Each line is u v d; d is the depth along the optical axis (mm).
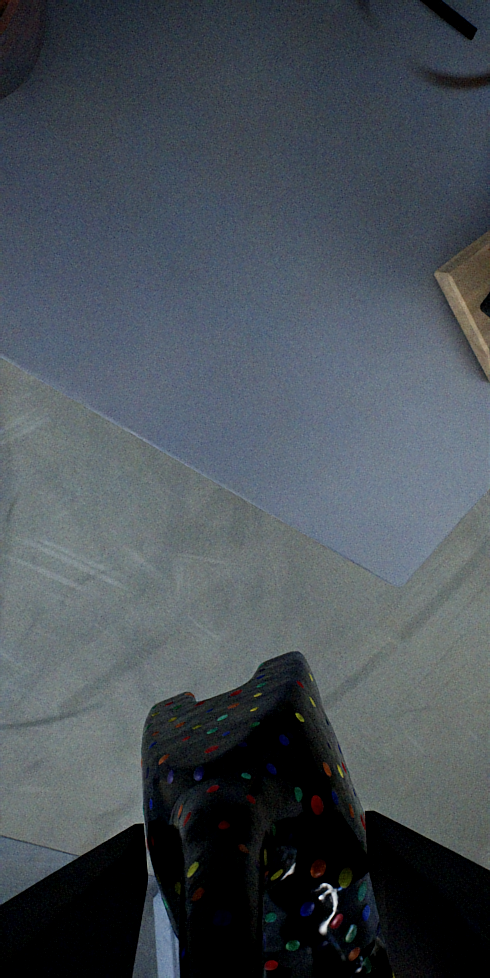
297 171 316
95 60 281
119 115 291
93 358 331
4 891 1494
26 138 287
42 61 277
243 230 321
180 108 295
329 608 1365
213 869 74
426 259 348
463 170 333
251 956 64
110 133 293
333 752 116
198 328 336
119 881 90
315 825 100
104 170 298
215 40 287
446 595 1418
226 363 347
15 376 1032
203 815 85
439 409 387
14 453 1083
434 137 323
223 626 1324
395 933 89
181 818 91
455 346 372
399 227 338
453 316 364
